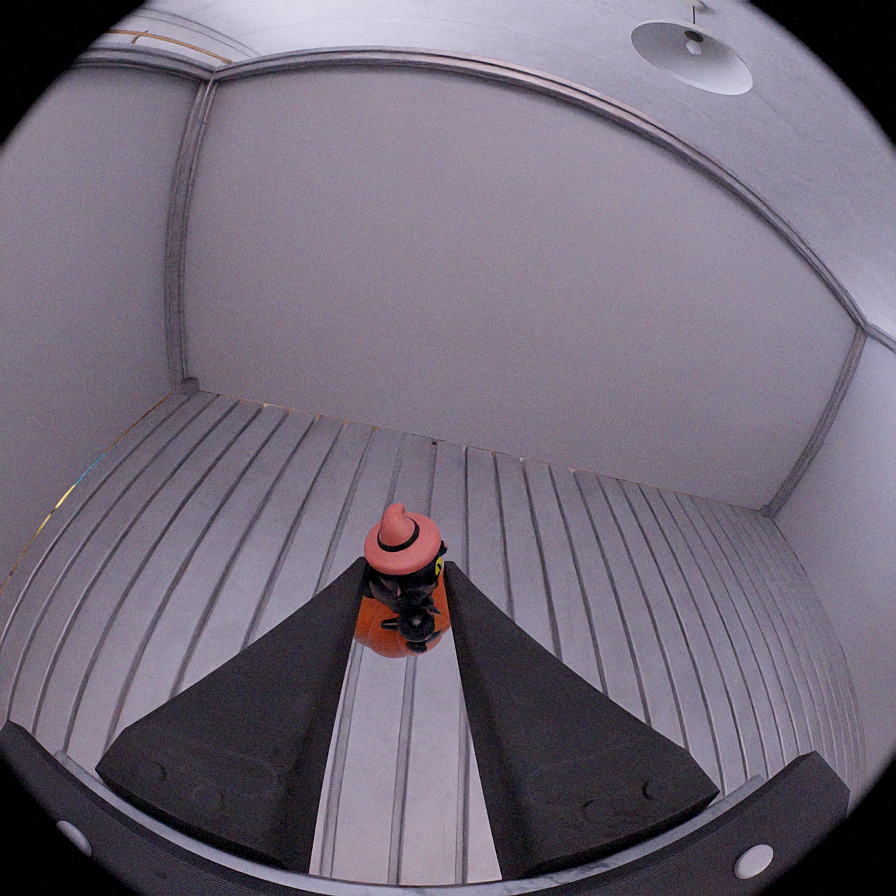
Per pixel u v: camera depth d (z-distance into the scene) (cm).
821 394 54.7
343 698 27.3
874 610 29.0
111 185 22.7
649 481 70.5
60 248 19.3
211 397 60.4
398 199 43.6
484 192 42.8
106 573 27.0
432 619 12.6
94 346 33.5
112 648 21.0
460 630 9.0
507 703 5.6
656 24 30.3
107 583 26.1
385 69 30.5
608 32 62.6
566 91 30.0
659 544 55.6
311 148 38.1
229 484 44.8
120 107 13.5
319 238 46.7
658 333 52.9
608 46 75.4
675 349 54.2
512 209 44.0
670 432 63.6
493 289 51.2
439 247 47.8
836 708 22.6
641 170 37.9
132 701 18.0
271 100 31.8
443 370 58.9
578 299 51.1
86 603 22.8
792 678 31.5
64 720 10.8
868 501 40.0
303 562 38.6
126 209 28.6
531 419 63.4
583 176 40.0
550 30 77.3
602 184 40.3
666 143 32.8
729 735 25.5
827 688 27.4
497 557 46.5
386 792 20.5
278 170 39.7
